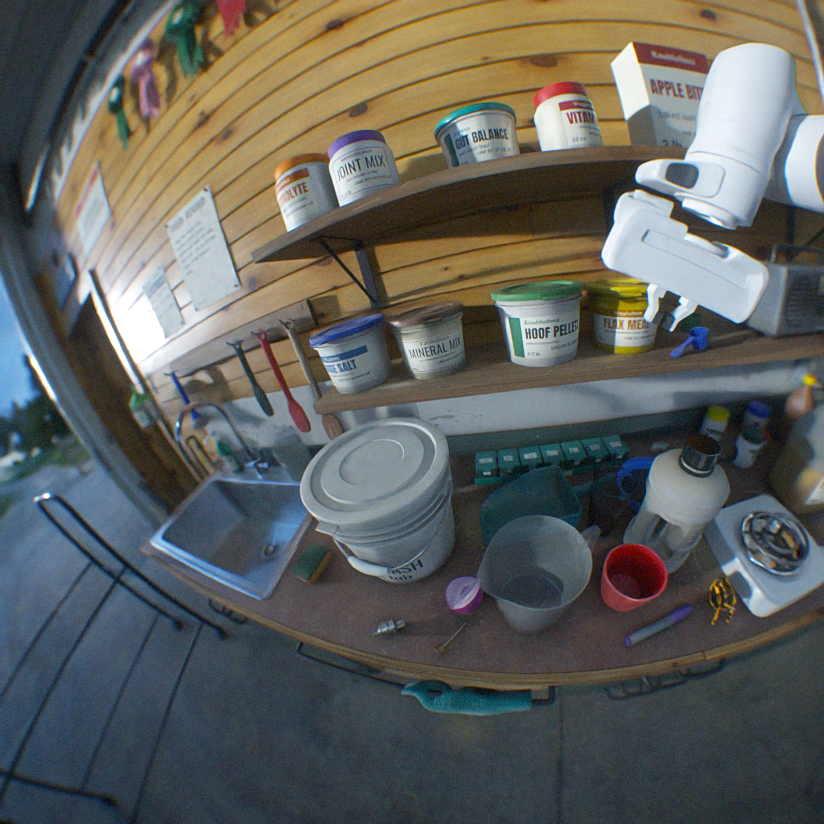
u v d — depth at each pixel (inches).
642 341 15.35
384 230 20.87
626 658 10.08
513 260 21.00
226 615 25.52
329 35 11.46
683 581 12.20
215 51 11.57
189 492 83.04
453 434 32.09
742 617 7.95
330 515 14.81
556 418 27.95
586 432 27.32
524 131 14.81
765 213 10.58
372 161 12.93
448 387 18.87
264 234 23.67
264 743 23.92
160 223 24.17
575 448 25.08
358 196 13.99
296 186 14.99
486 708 11.65
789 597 5.95
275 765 20.65
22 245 27.38
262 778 18.24
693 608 10.39
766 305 11.28
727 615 8.68
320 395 30.50
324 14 10.00
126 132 15.80
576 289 14.63
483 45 10.99
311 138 17.72
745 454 15.87
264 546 38.54
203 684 32.73
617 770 13.17
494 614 15.81
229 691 32.19
